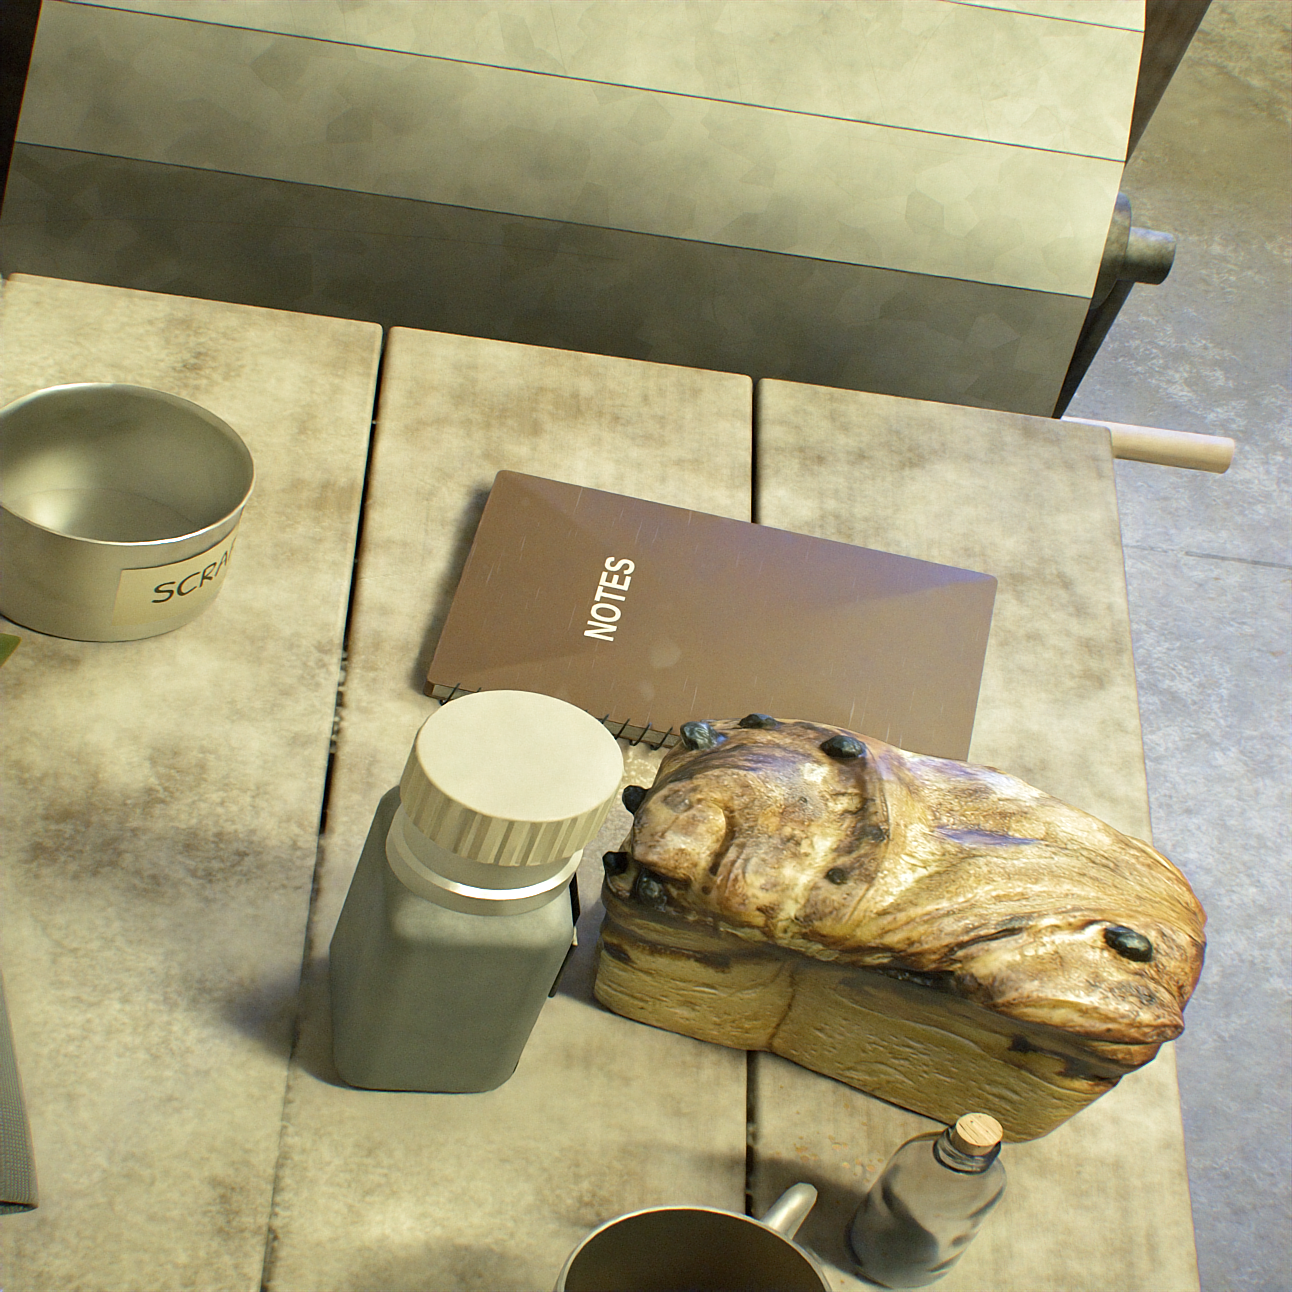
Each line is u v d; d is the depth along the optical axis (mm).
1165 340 3011
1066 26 1697
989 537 1545
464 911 1175
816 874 1210
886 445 1576
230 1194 1219
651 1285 1178
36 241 1649
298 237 1657
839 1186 1273
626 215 1665
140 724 1368
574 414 1550
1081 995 1203
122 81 1626
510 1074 1261
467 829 1136
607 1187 1252
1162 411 2940
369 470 1509
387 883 1188
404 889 1181
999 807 1241
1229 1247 2318
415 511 1485
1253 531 2851
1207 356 3006
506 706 1161
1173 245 1958
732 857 1209
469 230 1661
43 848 1314
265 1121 1244
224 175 1640
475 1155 1250
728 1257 1156
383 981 1196
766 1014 1285
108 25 1621
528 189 1657
